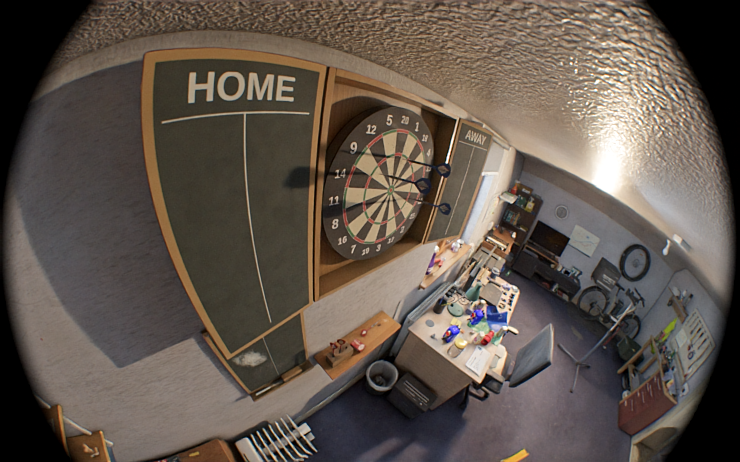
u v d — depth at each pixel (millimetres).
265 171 270
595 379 1457
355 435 1217
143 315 259
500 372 1300
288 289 423
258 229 304
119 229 186
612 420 818
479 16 113
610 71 68
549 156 1125
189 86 133
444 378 1250
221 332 309
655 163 126
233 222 262
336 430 1232
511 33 118
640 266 1690
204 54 123
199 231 223
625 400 871
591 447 685
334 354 816
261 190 279
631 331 1812
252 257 315
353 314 910
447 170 464
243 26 167
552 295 3040
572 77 131
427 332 1347
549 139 584
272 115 235
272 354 611
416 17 152
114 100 101
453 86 431
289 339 640
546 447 938
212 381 468
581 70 105
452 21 140
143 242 230
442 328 1389
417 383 1378
